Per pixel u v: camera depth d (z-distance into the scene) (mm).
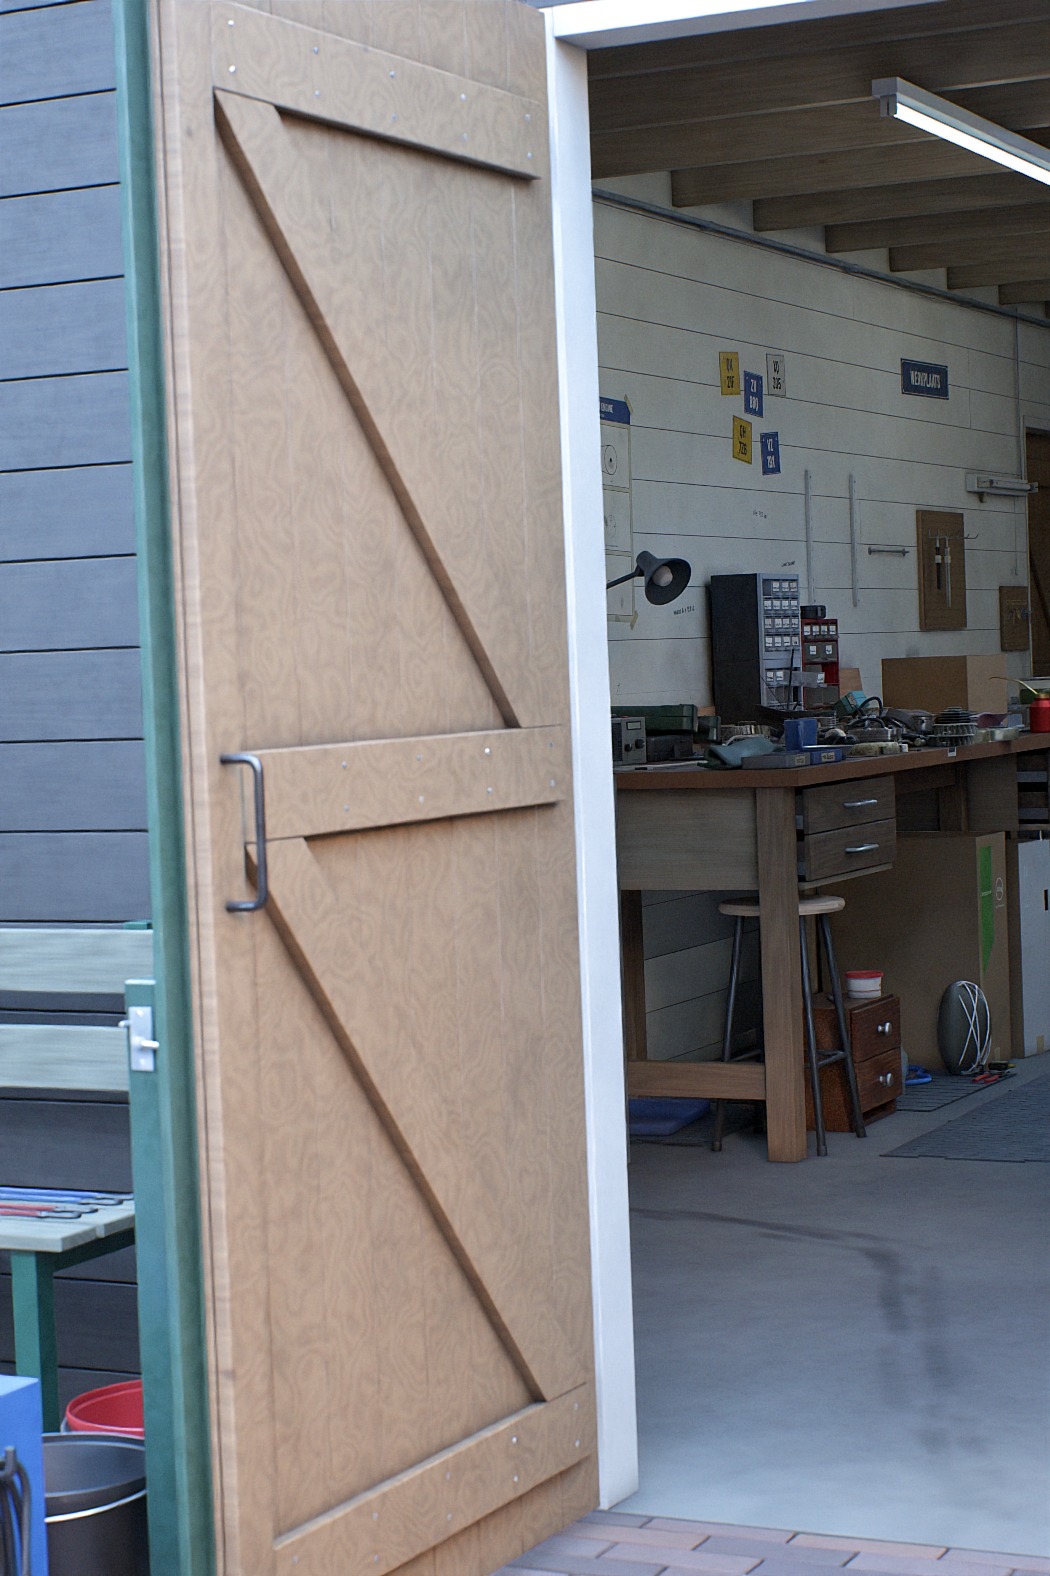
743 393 8724
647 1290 5456
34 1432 3177
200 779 3170
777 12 3877
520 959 3849
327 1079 3417
